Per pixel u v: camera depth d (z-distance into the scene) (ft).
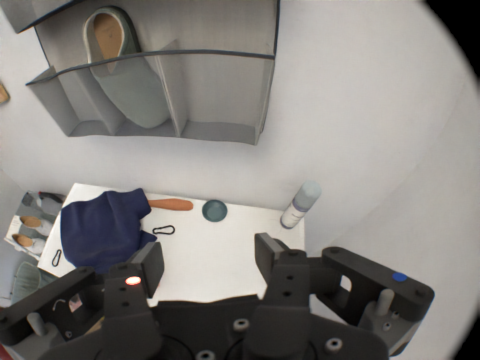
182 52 0.594
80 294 0.245
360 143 1.023
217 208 1.966
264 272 0.328
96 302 0.249
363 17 0.346
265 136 1.244
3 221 2.784
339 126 0.986
